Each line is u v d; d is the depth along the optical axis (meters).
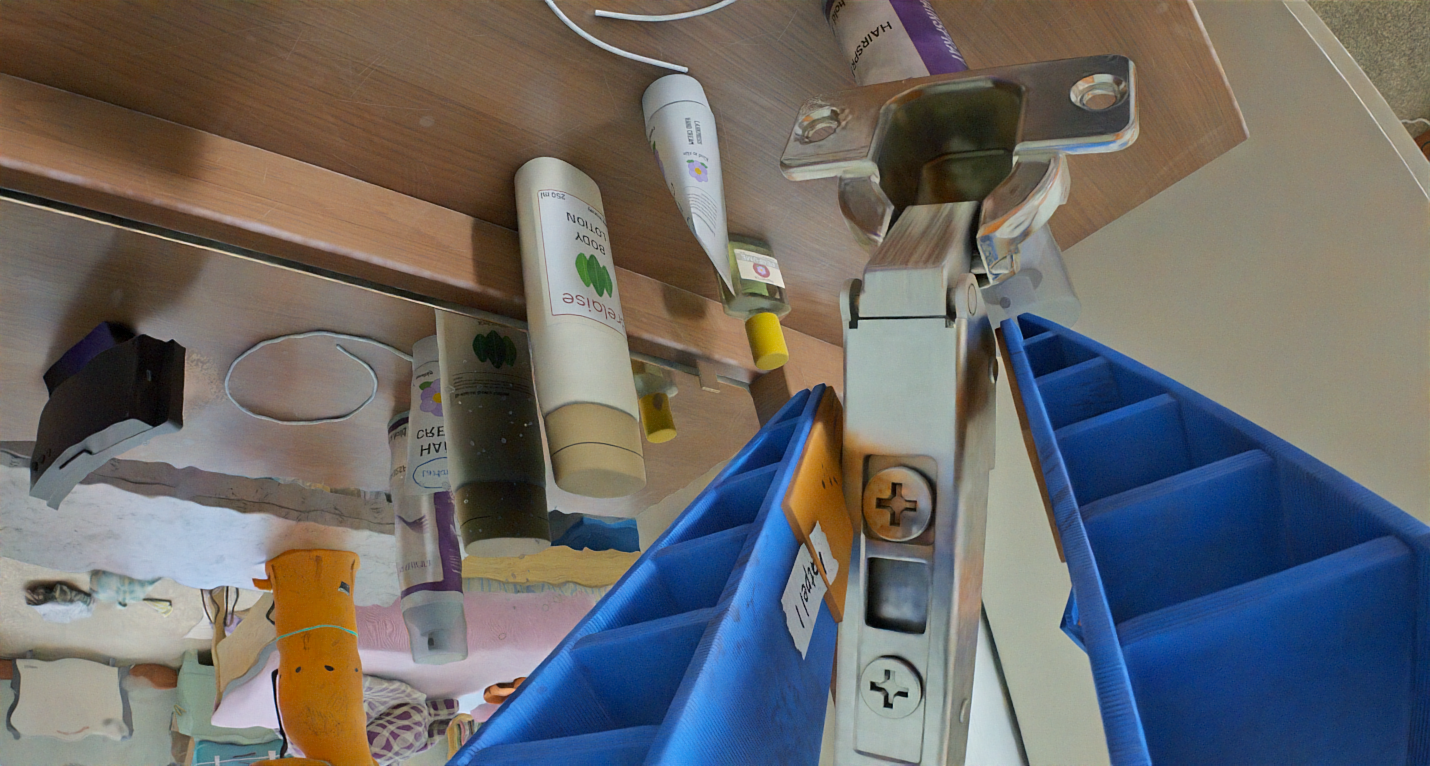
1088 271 0.819
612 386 0.421
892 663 0.099
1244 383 0.684
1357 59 1.507
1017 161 0.104
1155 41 0.465
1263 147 0.689
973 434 0.096
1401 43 1.459
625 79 0.430
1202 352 0.718
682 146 0.402
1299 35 0.663
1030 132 0.103
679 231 0.567
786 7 0.404
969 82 0.115
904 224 0.107
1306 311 0.646
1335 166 0.634
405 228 0.456
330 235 0.414
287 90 0.375
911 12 0.361
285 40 0.347
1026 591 0.816
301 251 0.407
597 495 0.423
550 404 0.404
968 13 0.427
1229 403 0.692
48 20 0.285
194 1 0.309
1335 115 0.635
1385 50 1.481
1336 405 0.617
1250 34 0.703
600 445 0.398
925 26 0.357
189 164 0.363
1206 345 0.716
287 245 0.399
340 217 0.424
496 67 0.401
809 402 0.110
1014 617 0.821
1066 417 0.081
